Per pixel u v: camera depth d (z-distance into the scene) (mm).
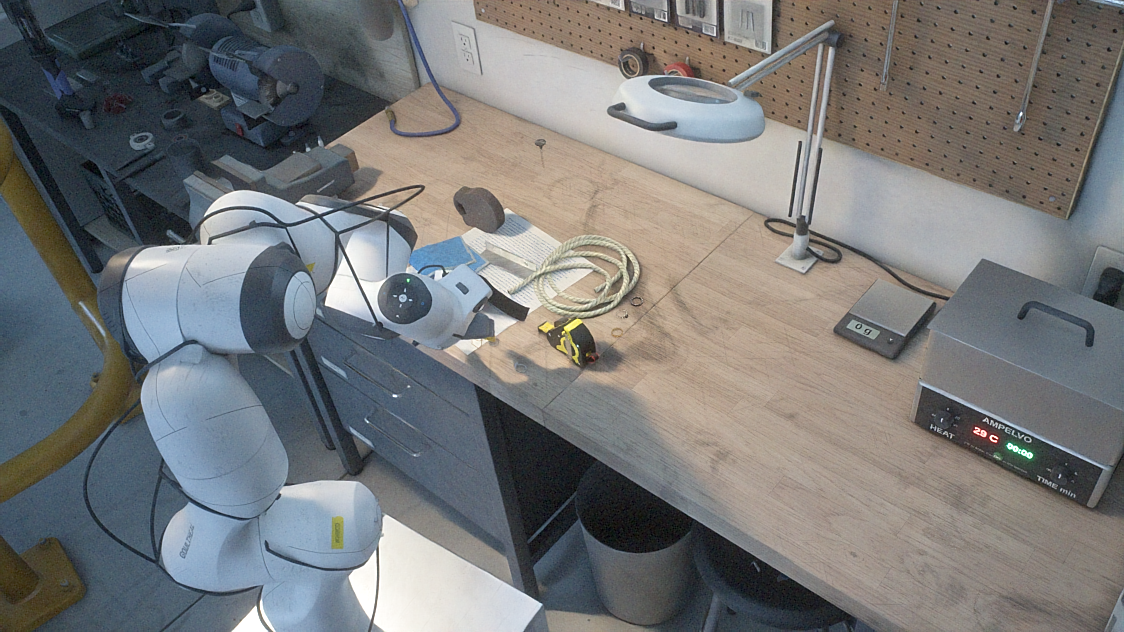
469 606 1442
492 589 1459
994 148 1425
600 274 1773
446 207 1965
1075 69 1280
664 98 1190
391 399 2143
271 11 2551
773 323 1641
